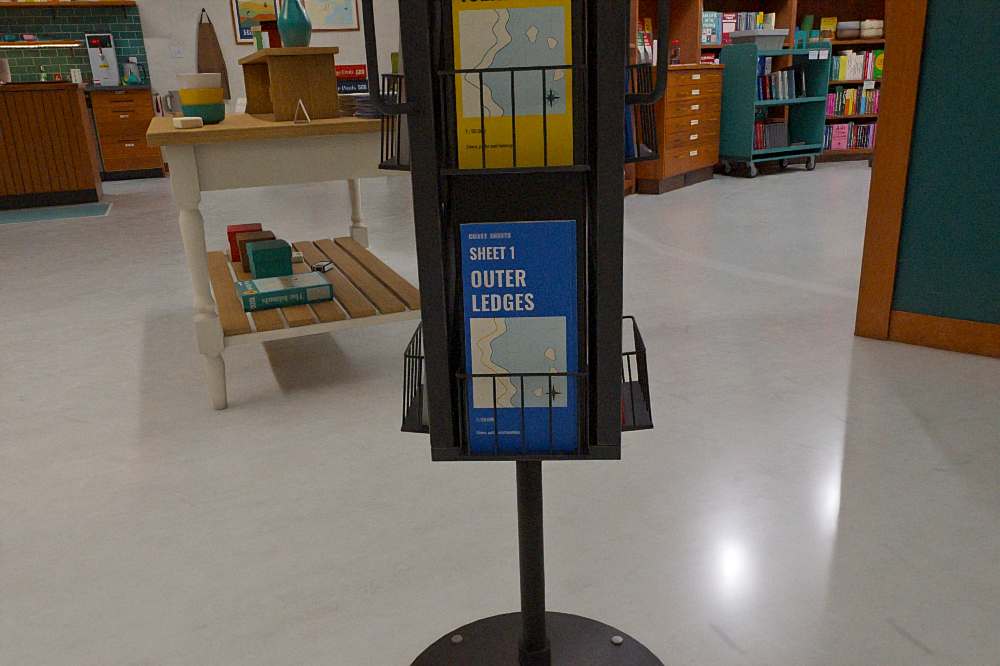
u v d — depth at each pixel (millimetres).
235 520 1623
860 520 1531
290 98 2213
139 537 1576
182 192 1982
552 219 802
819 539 1475
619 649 1176
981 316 2325
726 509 1588
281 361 2550
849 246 3818
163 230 5042
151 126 2238
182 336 2853
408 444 1931
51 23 7898
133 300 3375
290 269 2641
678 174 5825
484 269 795
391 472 1796
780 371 2293
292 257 2897
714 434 1916
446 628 1278
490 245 790
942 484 1648
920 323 2430
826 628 1242
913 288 2424
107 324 3040
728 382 2229
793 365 2335
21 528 1627
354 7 8888
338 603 1351
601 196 768
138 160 7990
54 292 3568
